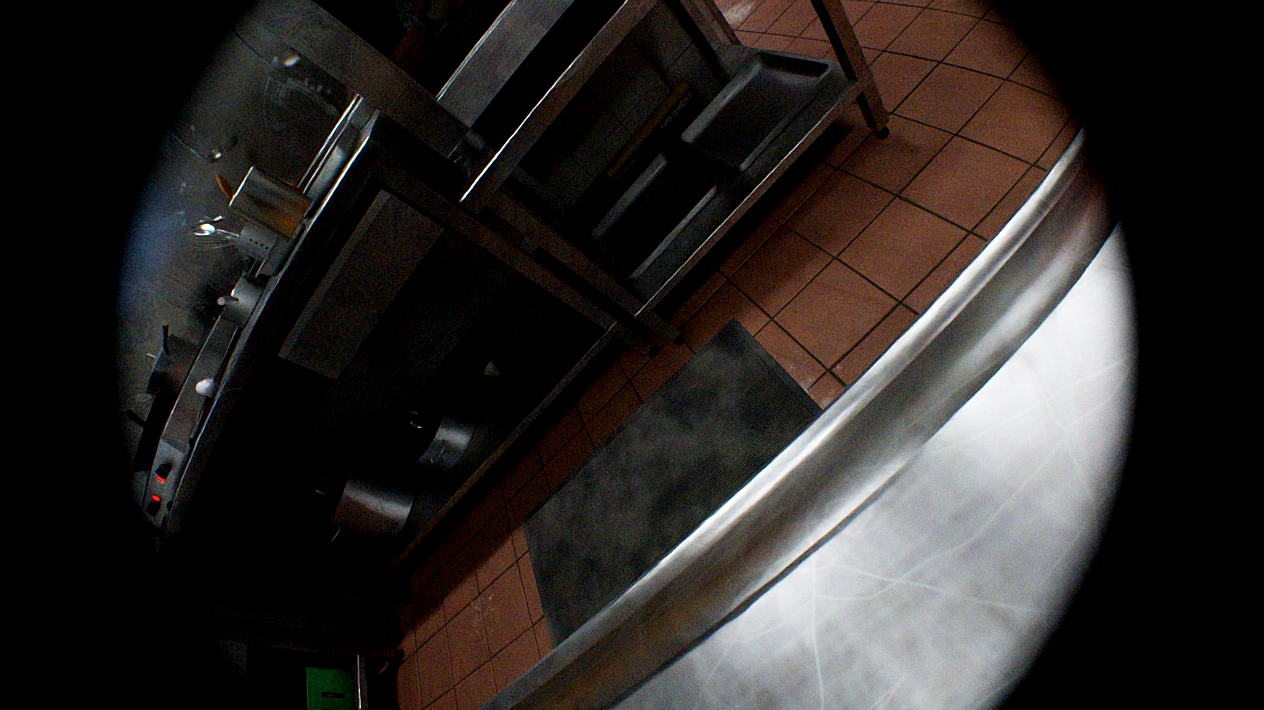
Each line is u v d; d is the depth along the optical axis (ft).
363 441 6.344
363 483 4.551
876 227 3.312
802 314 3.439
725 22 4.719
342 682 4.337
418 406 4.793
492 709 0.261
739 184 3.539
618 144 5.170
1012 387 0.190
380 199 2.619
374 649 4.759
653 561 3.376
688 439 3.633
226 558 5.707
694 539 0.225
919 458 0.206
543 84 2.546
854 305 3.182
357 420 6.095
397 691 4.794
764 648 0.215
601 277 3.381
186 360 3.903
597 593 3.583
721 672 0.223
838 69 3.327
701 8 4.551
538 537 4.300
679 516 3.394
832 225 3.584
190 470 3.057
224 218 4.041
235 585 5.541
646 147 4.646
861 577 0.201
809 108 3.366
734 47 4.469
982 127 3.003
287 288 2.628
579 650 0.242
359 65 2.111
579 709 0.263
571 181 5.235
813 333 3.312
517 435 4.238
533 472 4.794
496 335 5.229
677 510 3.428
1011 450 0.181
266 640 3.950
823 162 3.921
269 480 6.119
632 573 3.451
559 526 4.178
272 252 2.823
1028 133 2.735
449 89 2.345
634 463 3.900
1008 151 2.805
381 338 5.519
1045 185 0.176
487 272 5.530
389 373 5.854
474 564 4.818
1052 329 0.186
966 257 2.769
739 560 0.235
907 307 2.922
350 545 5.638
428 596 5.140
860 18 4.355
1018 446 0.180
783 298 3.617
